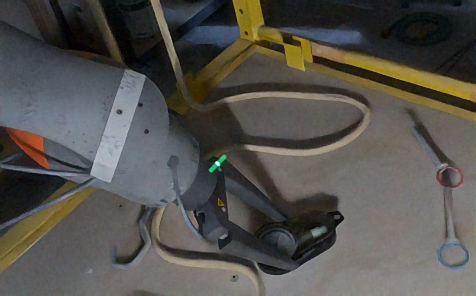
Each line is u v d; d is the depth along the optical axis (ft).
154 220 2.912
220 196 2.309
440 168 2.770
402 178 2.825
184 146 2.106
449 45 7.497
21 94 1.650
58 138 1.717
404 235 2.591
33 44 1.698
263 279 2.581
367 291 2.434
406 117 3.116
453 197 2.683
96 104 1.733
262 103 3.450
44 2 8.439
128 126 1.762
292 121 3.282
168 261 2.761
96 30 7.158
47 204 1.826
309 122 3.247
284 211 2.831
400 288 2.412
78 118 1.713
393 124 3.099
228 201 2.953
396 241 2.578
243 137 3.272
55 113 1.686
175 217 2.951
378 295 2.410
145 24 8.184
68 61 1.723
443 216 2.620
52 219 3.119
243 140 3.254
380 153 2.971
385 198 2.760
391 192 2.778
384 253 2.547
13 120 1.671
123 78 1.802
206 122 3.432
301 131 3.208
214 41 8.714
